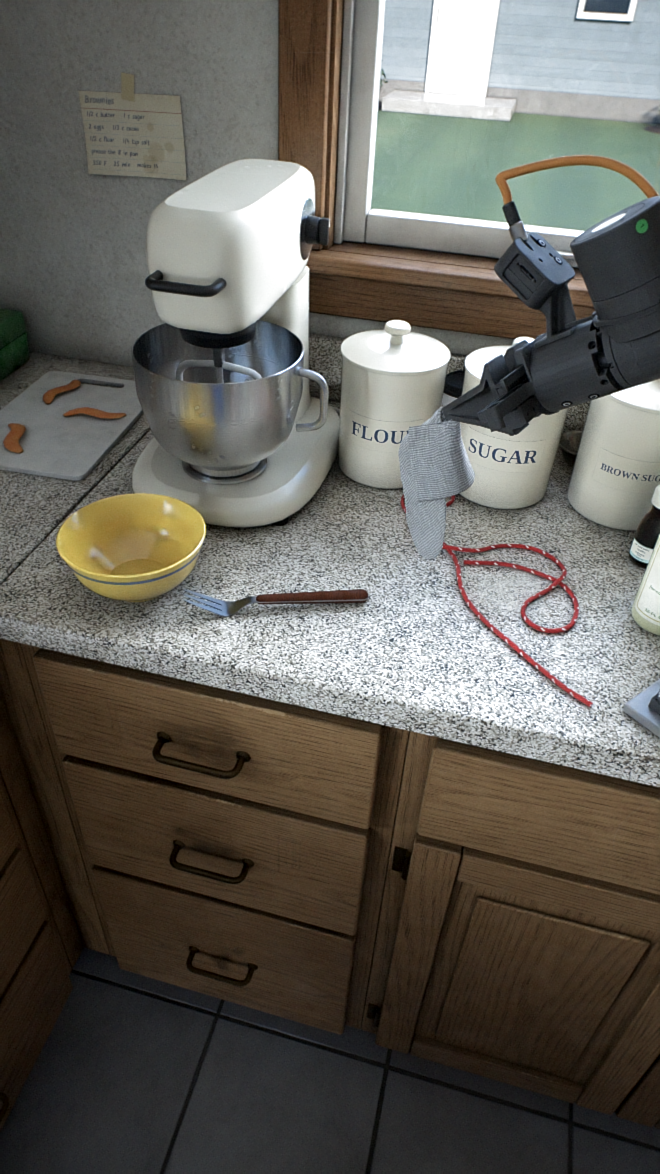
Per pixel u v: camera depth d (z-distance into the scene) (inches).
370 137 41.36
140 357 36.36
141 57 40.21
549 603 33.74
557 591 34.42
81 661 33.36
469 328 43.78
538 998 40.20
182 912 44.44
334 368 47.14
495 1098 50.57
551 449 37.86
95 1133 48.11
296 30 37.21
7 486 39.36
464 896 36.76
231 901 42.14
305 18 36.83
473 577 34.97
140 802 38.37
